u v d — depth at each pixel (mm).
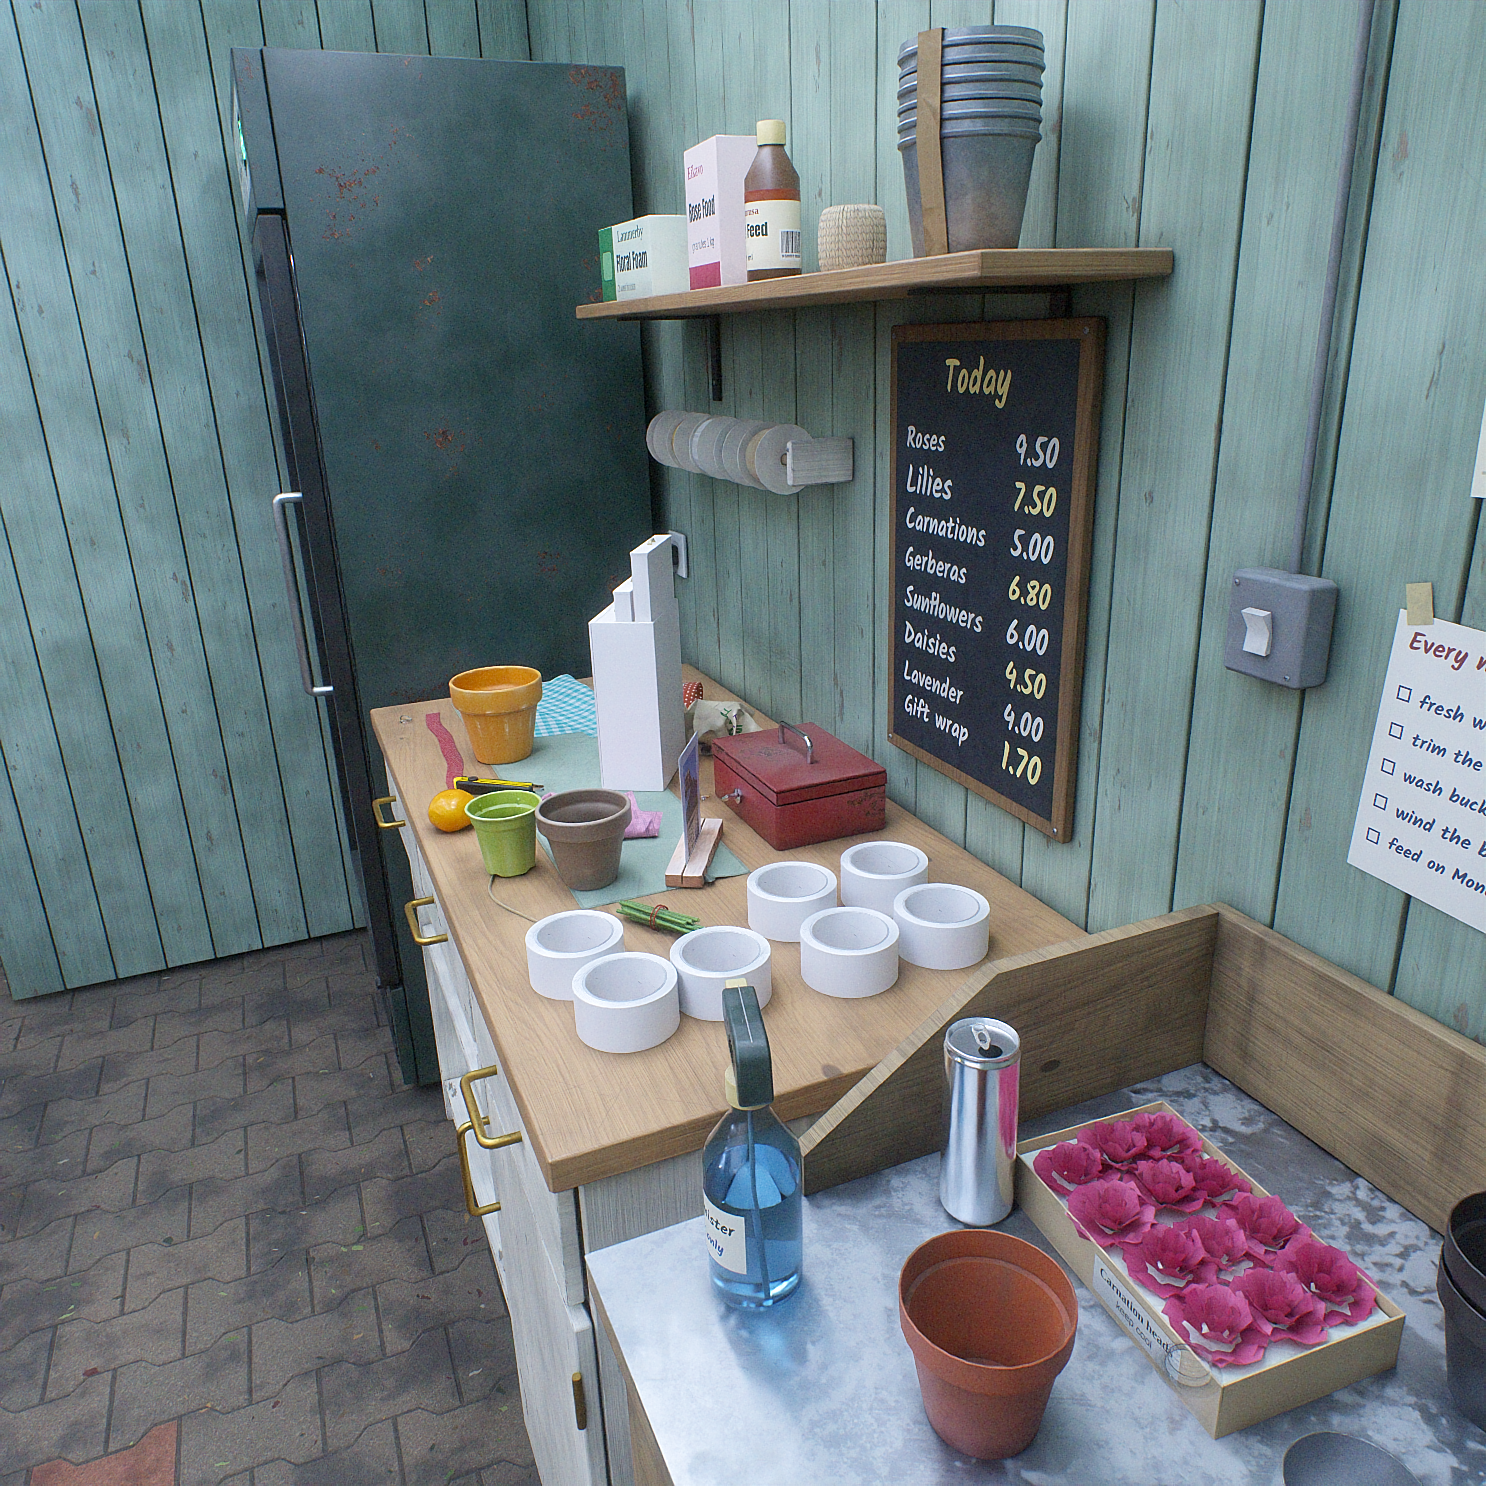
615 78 2004
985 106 985
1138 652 1099
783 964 1194
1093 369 1073
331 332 1946
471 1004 1361
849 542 1606
